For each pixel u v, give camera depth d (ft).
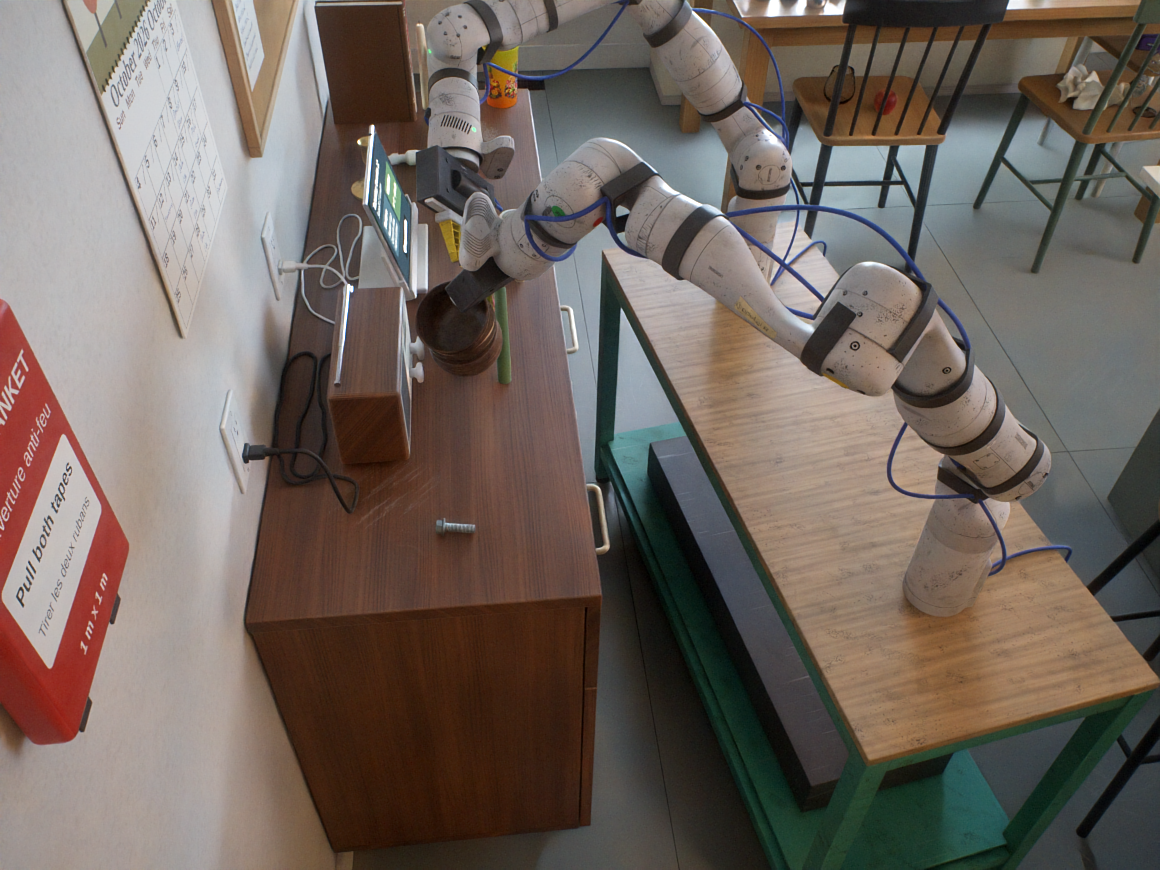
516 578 4.154
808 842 5.636
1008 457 3.751
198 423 3.565
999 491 3.922
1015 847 5.596
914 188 11.632
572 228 3.275
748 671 6.188
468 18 4.445
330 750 4.757
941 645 4.538
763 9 9.010
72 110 2.644
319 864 5.213
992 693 4.368
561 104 12.930
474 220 3.658
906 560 4.881
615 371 7.369
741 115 5.579
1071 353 9.546
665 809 6.265
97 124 2.810
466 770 5.042
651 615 7.300
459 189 4.295
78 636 2.188
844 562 4.864
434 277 5.640
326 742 4.702
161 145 3.294
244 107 4.456
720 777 6.423
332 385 4.315
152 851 2.880
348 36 6.465
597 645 4.393
